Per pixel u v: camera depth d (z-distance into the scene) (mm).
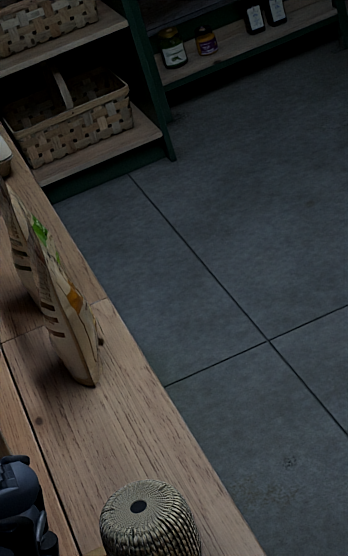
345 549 1828
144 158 3336
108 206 3190
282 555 1858
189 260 2786
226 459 2107
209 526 871
